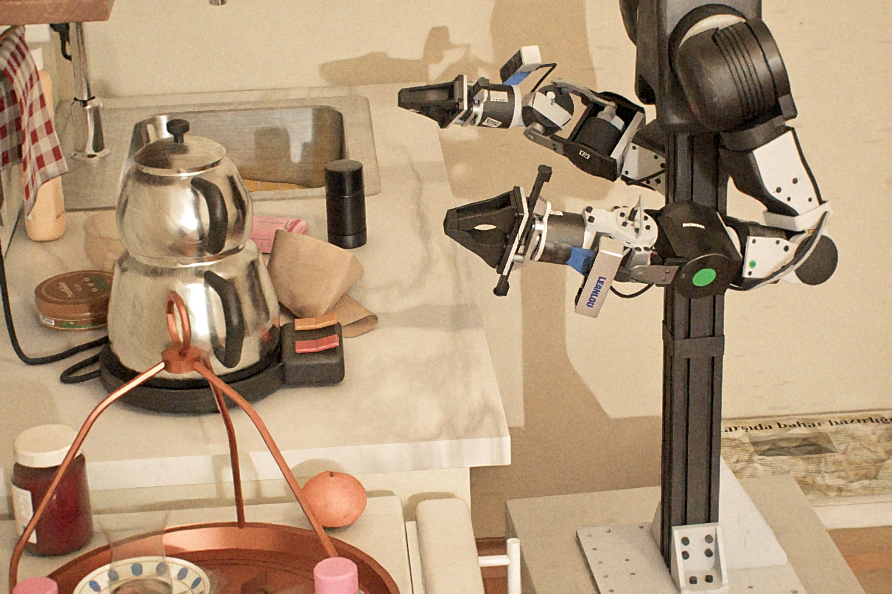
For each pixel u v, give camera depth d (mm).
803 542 2587
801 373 3345
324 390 2059
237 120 2971
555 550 2587
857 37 3124
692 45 2095
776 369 3338
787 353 3328
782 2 3093
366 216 2533
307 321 2118
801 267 2157
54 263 2415
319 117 2977
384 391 2052
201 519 1898
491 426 1970
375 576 1756
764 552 2506
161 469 1934
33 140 2273
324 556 1808
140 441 1964
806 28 3112
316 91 3047
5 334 2219
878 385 3365
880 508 3073
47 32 2696
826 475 3141
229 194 1986
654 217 2149
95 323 2220
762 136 2116
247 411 1564
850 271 3279
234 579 1787
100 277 2276
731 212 3222
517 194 2061
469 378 2075
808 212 2156
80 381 2088
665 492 2495
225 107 2976
